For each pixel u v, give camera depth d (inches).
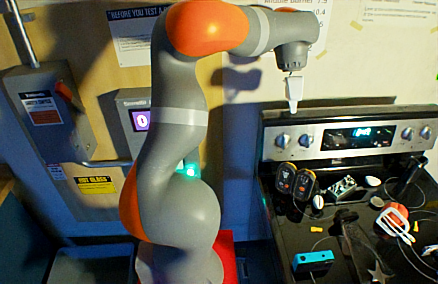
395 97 45.64
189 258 24.39
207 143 48.85
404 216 31.19
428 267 27.91
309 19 28.36
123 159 50.08
